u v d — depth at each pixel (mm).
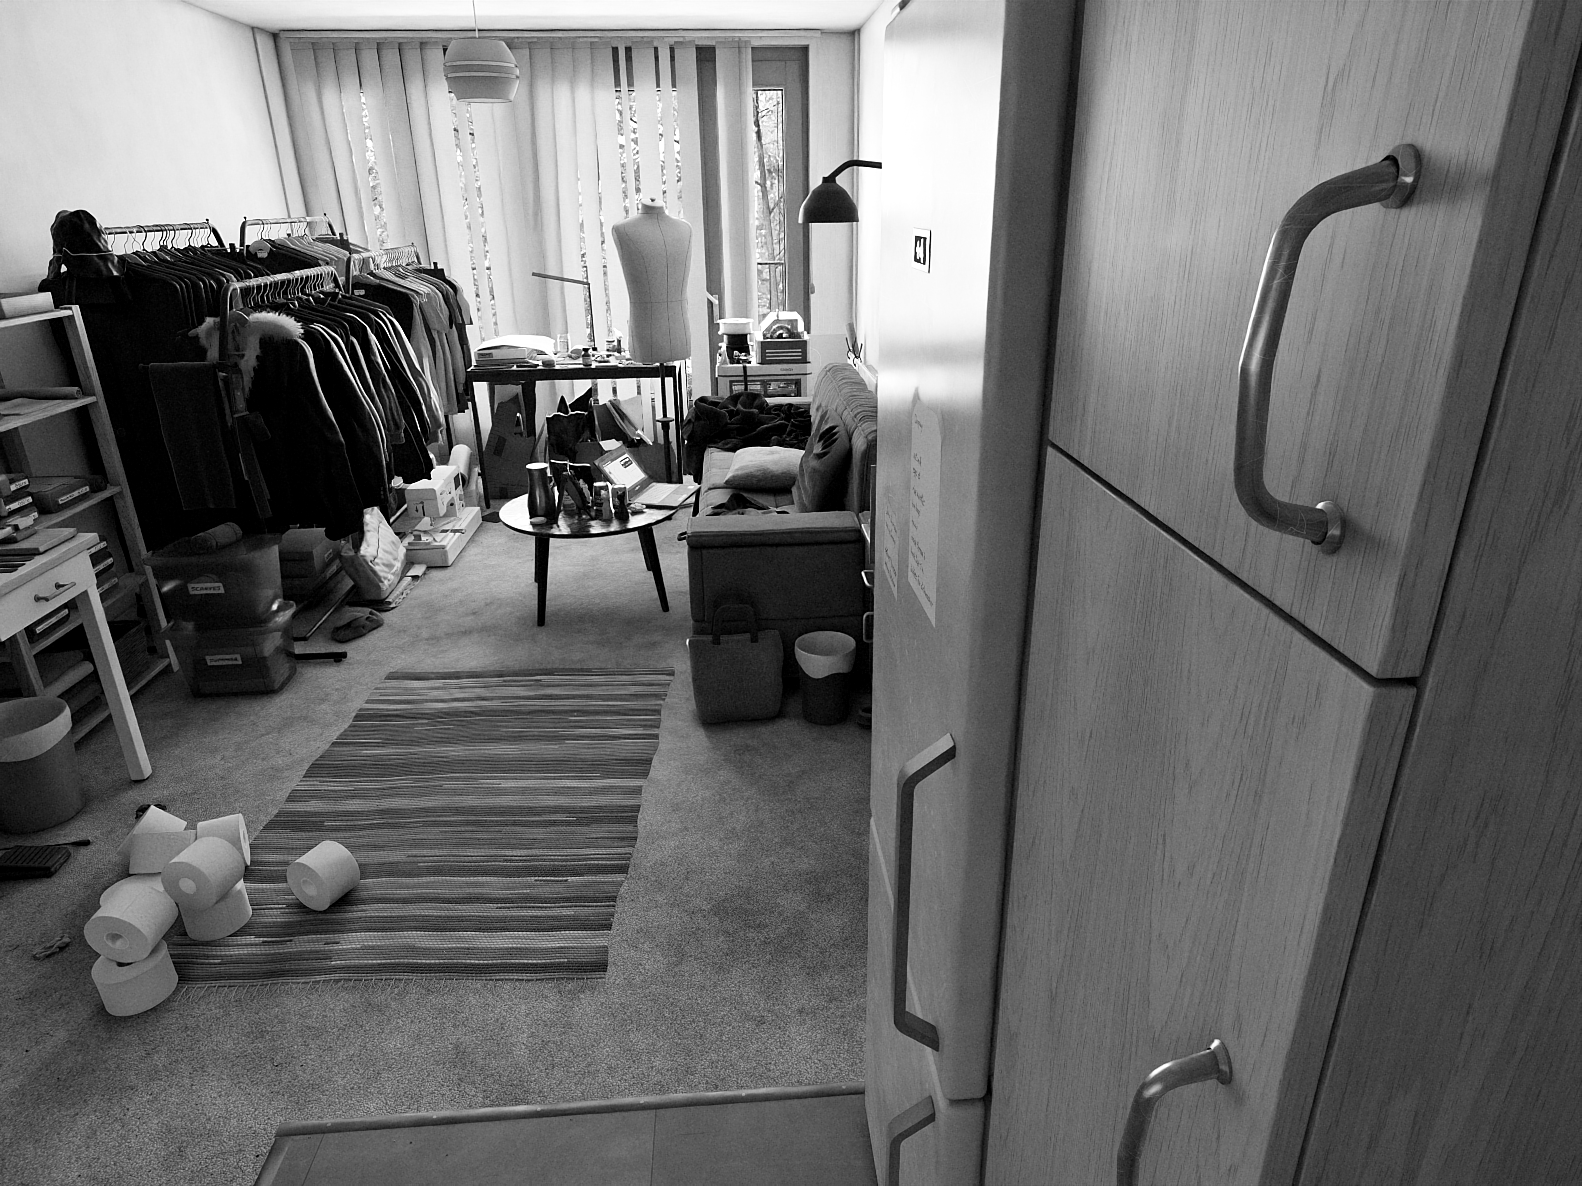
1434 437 330
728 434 4859
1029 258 725
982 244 751
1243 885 467
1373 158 354
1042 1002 795
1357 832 390
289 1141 1772
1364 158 359
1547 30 285
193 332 3328
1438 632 359
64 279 3319
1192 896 521
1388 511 354
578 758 2968
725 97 5505
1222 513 473
